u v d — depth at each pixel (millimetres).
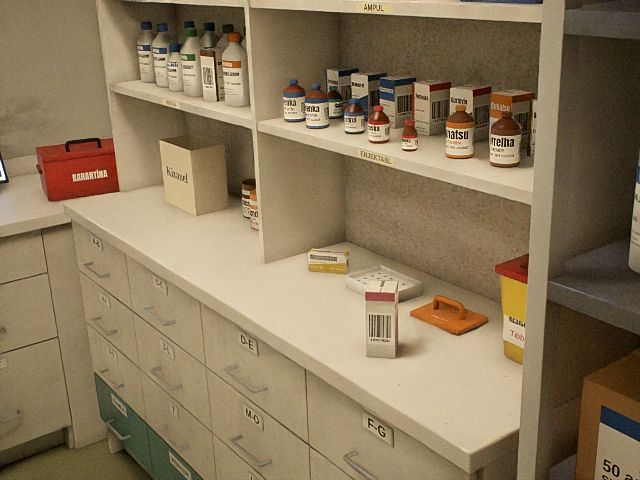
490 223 1714
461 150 1478
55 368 2829
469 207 1754
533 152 1475
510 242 1680
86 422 2958
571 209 1234
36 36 3099
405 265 1978
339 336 1627
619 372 1190
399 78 1749
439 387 1423
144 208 2515
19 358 2741
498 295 1744
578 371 1361
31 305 2719
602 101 1211
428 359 1521
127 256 2278
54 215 2666
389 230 1998
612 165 1268
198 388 2080
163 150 2498
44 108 3186
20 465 2881
